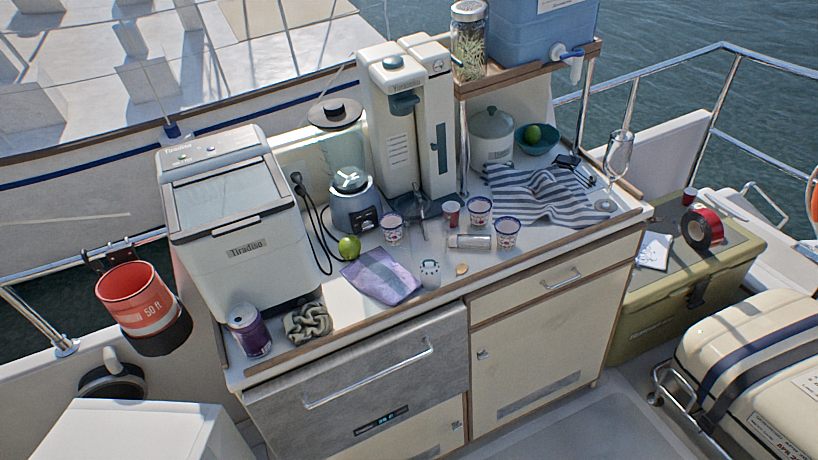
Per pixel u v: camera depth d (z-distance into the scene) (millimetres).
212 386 1794
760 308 1704
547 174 1376
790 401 1486
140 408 1186
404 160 1339
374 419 1328
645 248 1863
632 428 1834
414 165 1365
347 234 1353
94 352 1495
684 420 1842
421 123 1251
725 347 1616
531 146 1559
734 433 1629
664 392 1821
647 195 2215
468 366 1372
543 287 1326
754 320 1672
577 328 1553
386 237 1288
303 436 1233
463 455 1810
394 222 1308
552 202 1369
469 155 1399
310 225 1392
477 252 1265
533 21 1178
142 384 1556
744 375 1549
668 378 1960
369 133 1323
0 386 1443
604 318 1588
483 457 1802
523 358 1527
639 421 1850
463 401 1529
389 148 1295
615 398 1918
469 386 1487
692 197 1974
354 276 1229
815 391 1498
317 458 1325
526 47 1214
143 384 1558
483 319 1300
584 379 1822
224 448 1198
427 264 1165
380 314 1127
